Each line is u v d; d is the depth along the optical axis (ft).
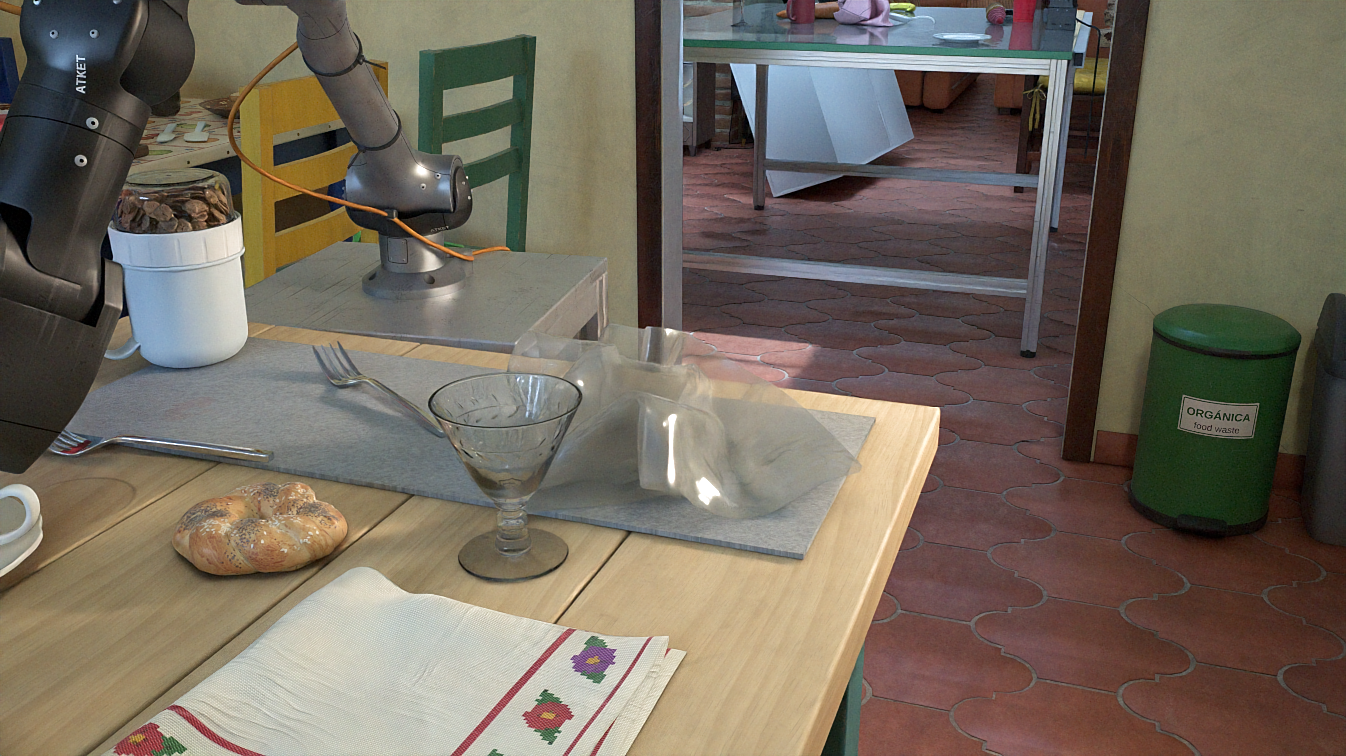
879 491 2.599
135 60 2.167
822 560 2.318
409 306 3.951
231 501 2.344
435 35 10.060
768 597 2.191
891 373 11.228
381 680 1.925
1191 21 8.193
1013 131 24.195
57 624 2.101
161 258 3.080
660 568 2.288
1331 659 6.910
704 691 1.923
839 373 11.225
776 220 16.941
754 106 18.033
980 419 10.197
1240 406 7.931
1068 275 14.364
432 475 2.635
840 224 16.727
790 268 12.118
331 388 3.122
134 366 3.312
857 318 12.776
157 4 2.192
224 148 8.297
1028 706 6.473
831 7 13.936
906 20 13.481
